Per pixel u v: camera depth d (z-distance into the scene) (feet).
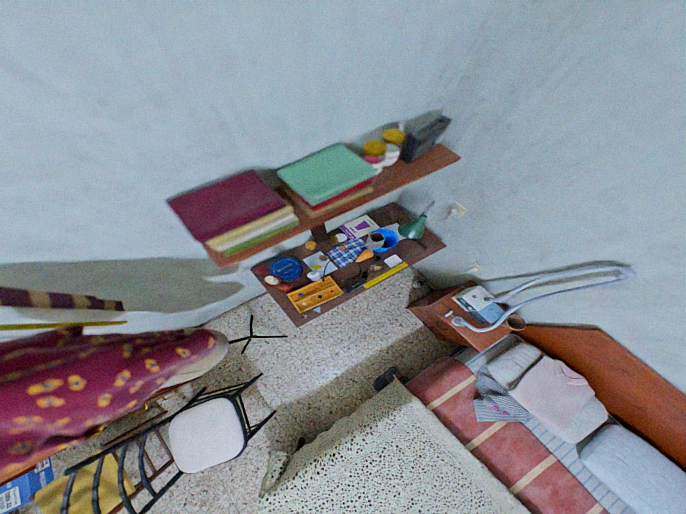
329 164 2.072
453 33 1.742
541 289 3.316
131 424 5.009
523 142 2.206
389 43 1.558
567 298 3.072
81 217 1.573
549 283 3.131
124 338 1.761
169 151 1.469
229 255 2.021
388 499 3.315
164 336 2.119
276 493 3.307
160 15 0.948
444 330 4.793
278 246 3.730
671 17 1.250
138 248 2.130
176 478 3.440
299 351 5.628
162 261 2.502
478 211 3.217
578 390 3.498
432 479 3.438
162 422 3.664
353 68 1.590
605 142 1.777
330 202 2.094
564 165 2.081
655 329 2.464
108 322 2.866
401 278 6.404
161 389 4.137
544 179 2.288
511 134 2.237
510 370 3.734
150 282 2.765
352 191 2.145
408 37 1.588
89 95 1.056
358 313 6.009
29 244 1.560
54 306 1.951
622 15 1.356
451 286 5.266
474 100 2.282
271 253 3.848
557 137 1.981
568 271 2.682
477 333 4.054
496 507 3.288
